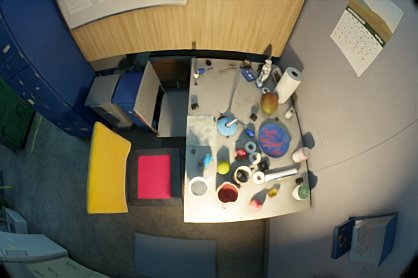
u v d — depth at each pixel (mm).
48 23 434
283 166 763
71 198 1217
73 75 871
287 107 923
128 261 1025
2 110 762
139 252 1076
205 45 1023
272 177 710
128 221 1214
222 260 1105
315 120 722
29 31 298
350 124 463
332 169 564
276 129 840
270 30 862
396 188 181
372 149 333
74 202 1204
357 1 234
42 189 1171
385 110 266
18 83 469
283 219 958
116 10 660
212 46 1032
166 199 937
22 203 957
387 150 256
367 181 336
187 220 642
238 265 1079
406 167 152
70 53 774
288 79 749
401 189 155
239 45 1013
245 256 1121
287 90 810
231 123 779
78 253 936
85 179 1336
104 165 723
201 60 1058
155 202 923
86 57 974
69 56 772
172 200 936
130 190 942
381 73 259
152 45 995
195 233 1217
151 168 1015
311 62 707
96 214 1195
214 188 711
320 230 546
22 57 322
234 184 721
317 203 632
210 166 754
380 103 289
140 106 845
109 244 1077
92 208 546
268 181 721
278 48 998
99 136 713
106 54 999
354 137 438
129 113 1229
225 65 1045
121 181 861
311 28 631
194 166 751
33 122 1571
